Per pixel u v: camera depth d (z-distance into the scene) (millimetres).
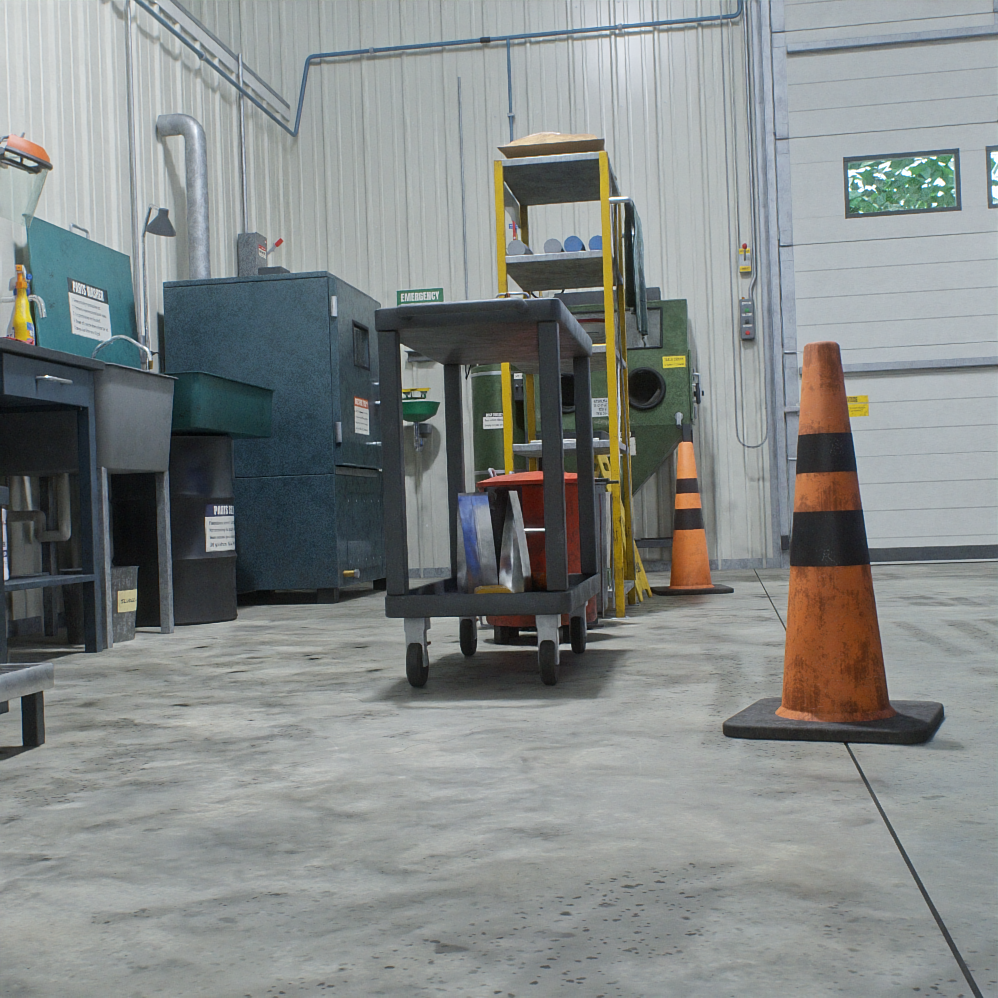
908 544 7521
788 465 7628
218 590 5098
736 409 7555
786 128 7631
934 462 7498
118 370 4261
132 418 4376
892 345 7537
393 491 2953
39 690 2349
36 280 4881
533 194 5096
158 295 6175
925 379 7507
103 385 4190
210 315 6024
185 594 5010
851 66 7577
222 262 6990
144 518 5002
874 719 2199
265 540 5979
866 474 7559
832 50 7595
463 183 7982
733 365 7557
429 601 2931
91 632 4076
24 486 4919
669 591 5681
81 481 4082
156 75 6243
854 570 2231
